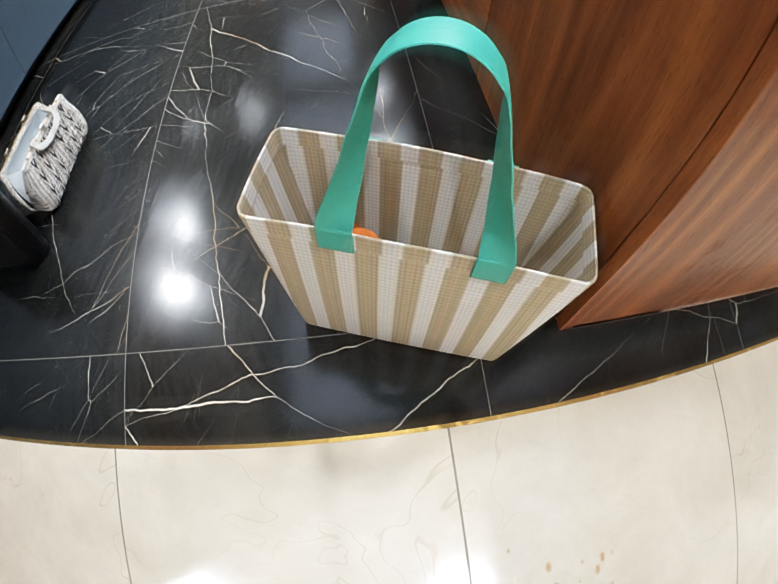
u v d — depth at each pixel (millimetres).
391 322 680
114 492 647
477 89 1060
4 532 563
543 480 689
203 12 1237
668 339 797
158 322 788
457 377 764
